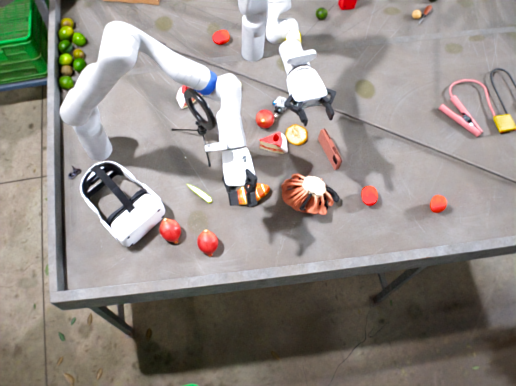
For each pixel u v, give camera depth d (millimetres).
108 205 1695
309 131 1864
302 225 1702
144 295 1535
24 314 2203
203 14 2086
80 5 2078
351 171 1801
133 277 1594
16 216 2401
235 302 2283
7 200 2434
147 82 1921
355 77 1984
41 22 2479
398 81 1988
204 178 1758
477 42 2108
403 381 2169
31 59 2375
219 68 1967
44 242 2353
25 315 2201
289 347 2209
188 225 1680
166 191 1729
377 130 1882
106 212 1684
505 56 2084
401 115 1918
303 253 1660
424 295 2342
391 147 1854
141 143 1805
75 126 1534
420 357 2217
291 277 1575
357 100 1937
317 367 2178
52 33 1917
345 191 1766
